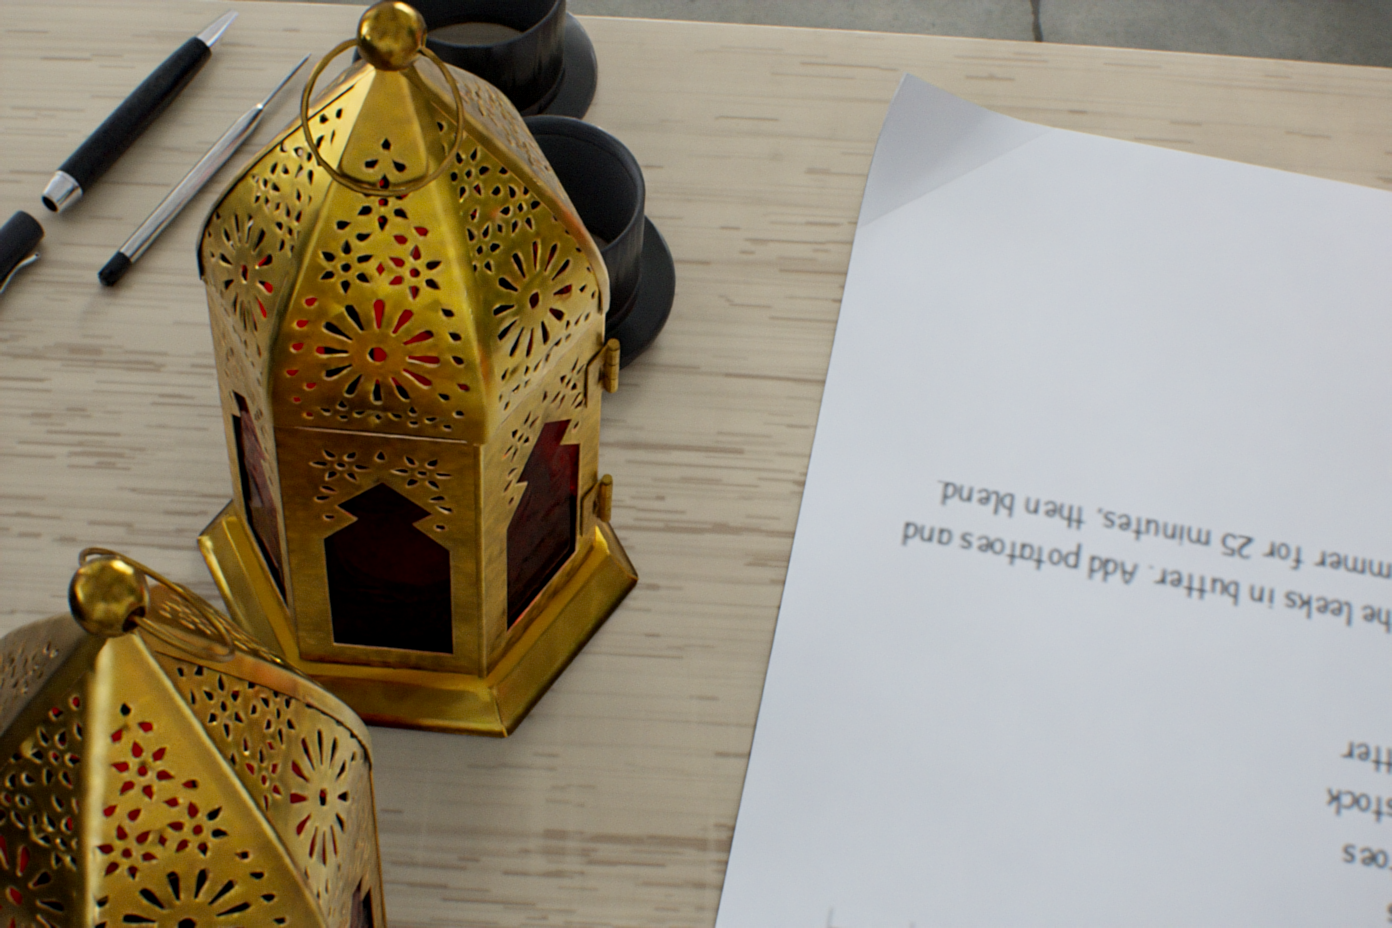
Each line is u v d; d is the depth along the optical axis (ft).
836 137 2.728
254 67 2.745
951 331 2.600
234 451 2.299
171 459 2.489
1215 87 2.790
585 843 2.303
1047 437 2.540
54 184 2.613
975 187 2.696
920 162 2.704
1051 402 2.562
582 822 2.313
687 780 2.339
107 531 2.445
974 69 2.786
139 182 2.660
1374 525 2.504
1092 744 2.369
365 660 2.329
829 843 2.308
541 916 2.265
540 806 2.319
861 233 2.659
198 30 2.769
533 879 2.282
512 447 2.127
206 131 2.698
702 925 2.267
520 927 2.258
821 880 2.289
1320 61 7.071
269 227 2.018
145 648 1.689
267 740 1.770
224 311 2.107
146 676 1.693
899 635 2.420
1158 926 2.278
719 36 2.793
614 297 2.525
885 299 2.617
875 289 2.623
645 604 2.431
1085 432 2.545
